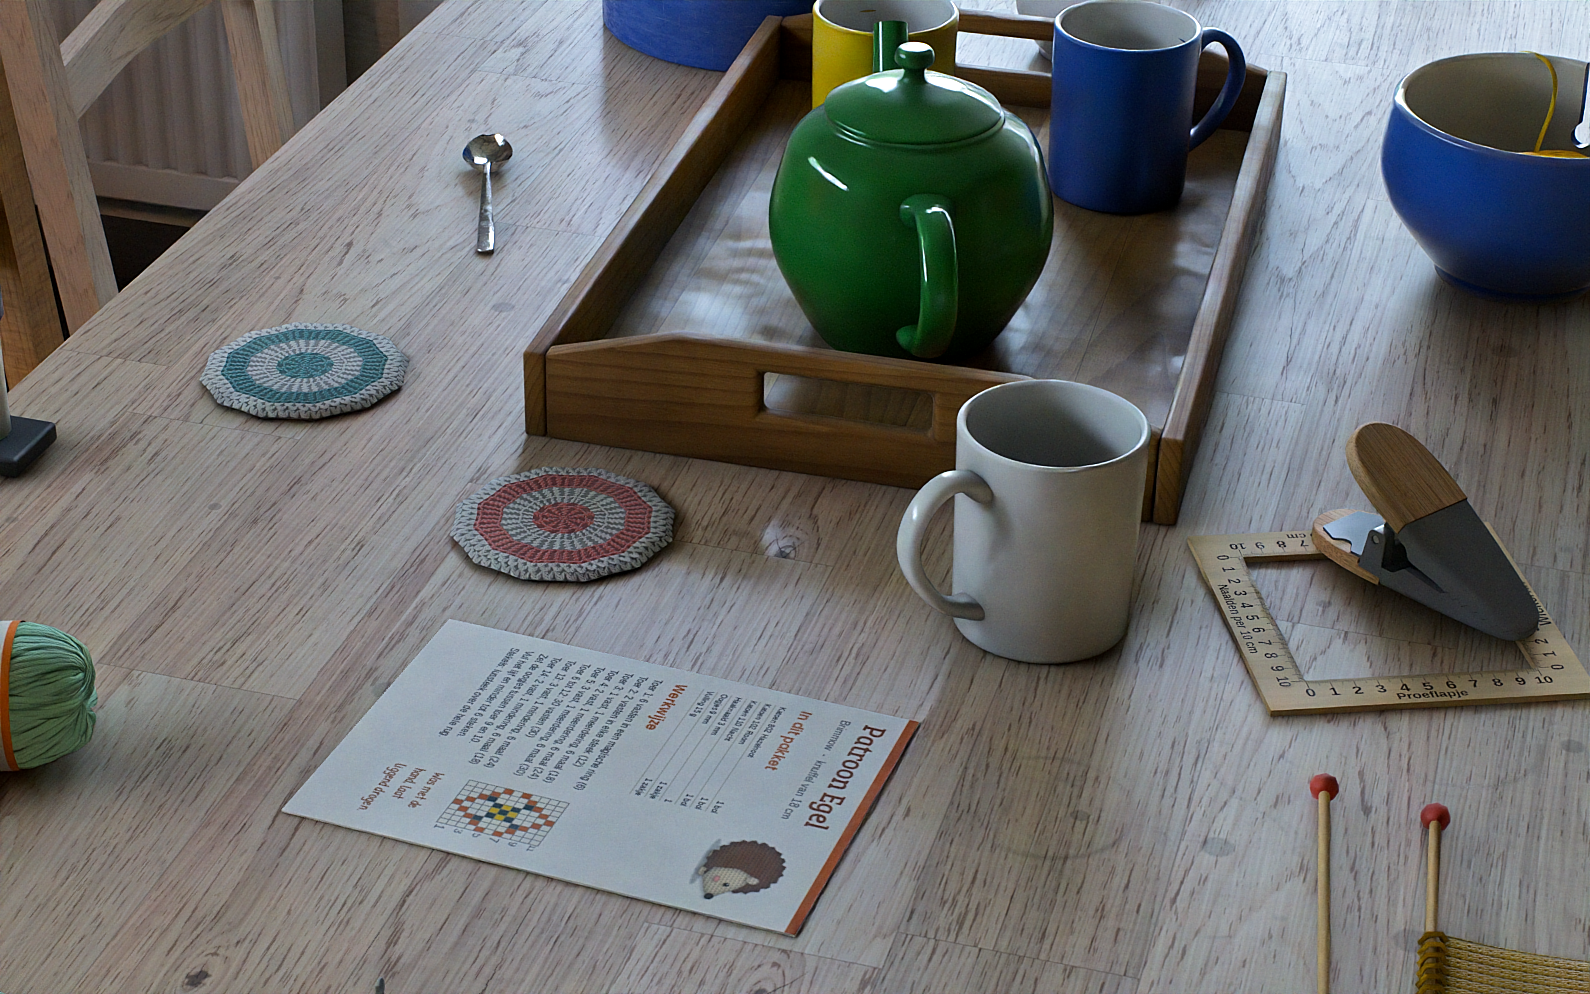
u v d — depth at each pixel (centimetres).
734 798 115.6
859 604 128.3
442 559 130.8
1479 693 122.8
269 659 123.6
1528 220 149.1
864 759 118.0
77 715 115.0
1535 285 153.2
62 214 202.6
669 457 139.2
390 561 130.6
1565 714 122.1
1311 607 128.9
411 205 163.2
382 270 156.0
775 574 130.3
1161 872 112.2
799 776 116.9
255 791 115.5
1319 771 118.2
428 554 131.2
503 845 112.6
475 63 181.4
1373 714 121.8
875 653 125.0
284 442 139.7
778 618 127.2
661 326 149.0
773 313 150.6
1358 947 108.6
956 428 134.9
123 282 324.3
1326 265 159.1
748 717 120.4
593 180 166.6
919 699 122.0
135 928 108.0
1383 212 165.2
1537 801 116.8
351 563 130.4
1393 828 115.0
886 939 108.4
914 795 116.2
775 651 125.0
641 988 105.7
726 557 131.5
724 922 109.0
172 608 126.8
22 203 187.9
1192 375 137.9
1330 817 115.5
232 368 145.0
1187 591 129.9
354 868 111.4
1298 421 143.7
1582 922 110.1
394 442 139.9
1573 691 123.1
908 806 115.6
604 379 138.2
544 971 106.4
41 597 127.4
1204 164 168.2
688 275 154.2
